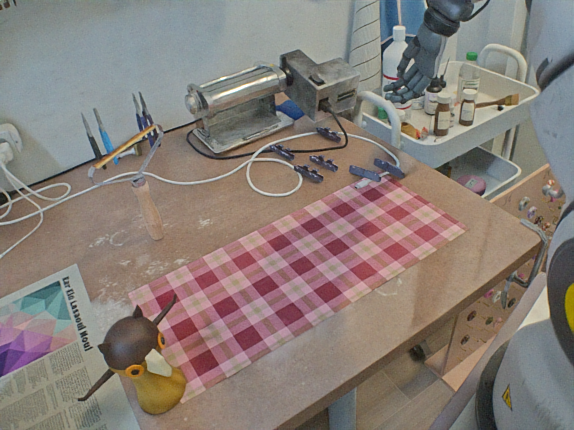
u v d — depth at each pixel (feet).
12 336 2.025
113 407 1.703
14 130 2.774
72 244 2.521
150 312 2.069
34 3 2.574
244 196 2.704
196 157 3.115
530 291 1.448
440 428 1.137
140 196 2.275
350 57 3.992
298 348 1.847
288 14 3.580
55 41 2.756
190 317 2.024
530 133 4.728
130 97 3.224
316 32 3.810
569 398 0.769
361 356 1.785
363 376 1.767
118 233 2.555
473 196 2.483
